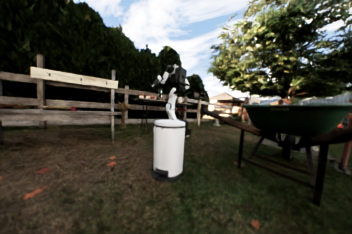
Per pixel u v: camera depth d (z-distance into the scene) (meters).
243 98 11.331
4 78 1.397
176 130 0.702
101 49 2.877
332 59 4.211
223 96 9.134
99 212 0.412
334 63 4.400
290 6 3.992
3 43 1.596
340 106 0.413
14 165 0.635
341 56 4.126
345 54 3.948
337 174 0.755
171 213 0.442
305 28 3.930
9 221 0.320
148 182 0.644
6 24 1.619
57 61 2.202
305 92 7.311
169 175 0.713
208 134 2.297
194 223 0.402
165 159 0.703
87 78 2.035
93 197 0.489
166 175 0.734
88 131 1.820
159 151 0.714
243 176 0.747
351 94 8.877
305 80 5.308
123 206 0.460
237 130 3.083
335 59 4.096
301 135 0.607
